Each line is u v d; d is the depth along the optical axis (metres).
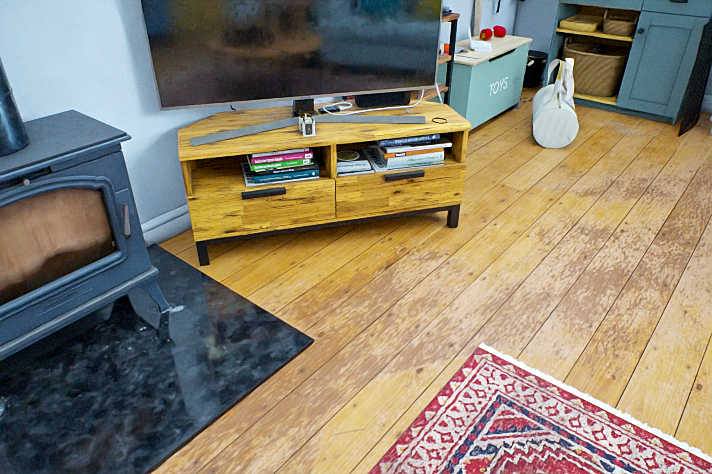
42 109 1.774
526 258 2.229
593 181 2.836
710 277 2.118
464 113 3.209
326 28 2.016
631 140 3.318
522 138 3.344
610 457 1.427
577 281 2.094
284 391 1.626
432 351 1.770
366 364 1.721
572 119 3.089
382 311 1.942
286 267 2.172
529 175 2.898
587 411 1.555
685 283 2.084
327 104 2.367
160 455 1.418
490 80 3.305
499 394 1.608
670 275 2.129
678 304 1.976
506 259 2.222
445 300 1.995
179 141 2.005
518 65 3.560
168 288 2.025
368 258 2.228
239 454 1.442
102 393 1.596
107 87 1.919
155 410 1.543
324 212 2.196
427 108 2.323
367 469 1.404
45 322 1.594
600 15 3.900
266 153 2.059
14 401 1.570
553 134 3.160
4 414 1.530
